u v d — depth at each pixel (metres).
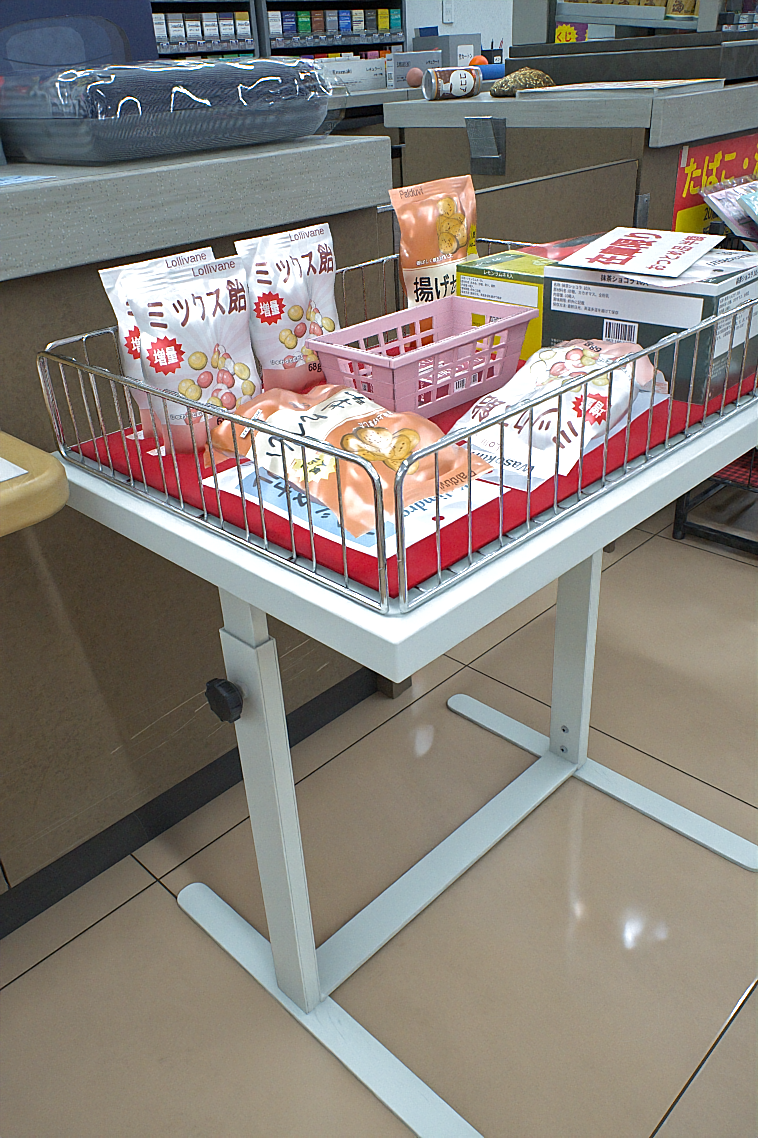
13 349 0.824
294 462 0.621
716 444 0.751
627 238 0.867
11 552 0.885
